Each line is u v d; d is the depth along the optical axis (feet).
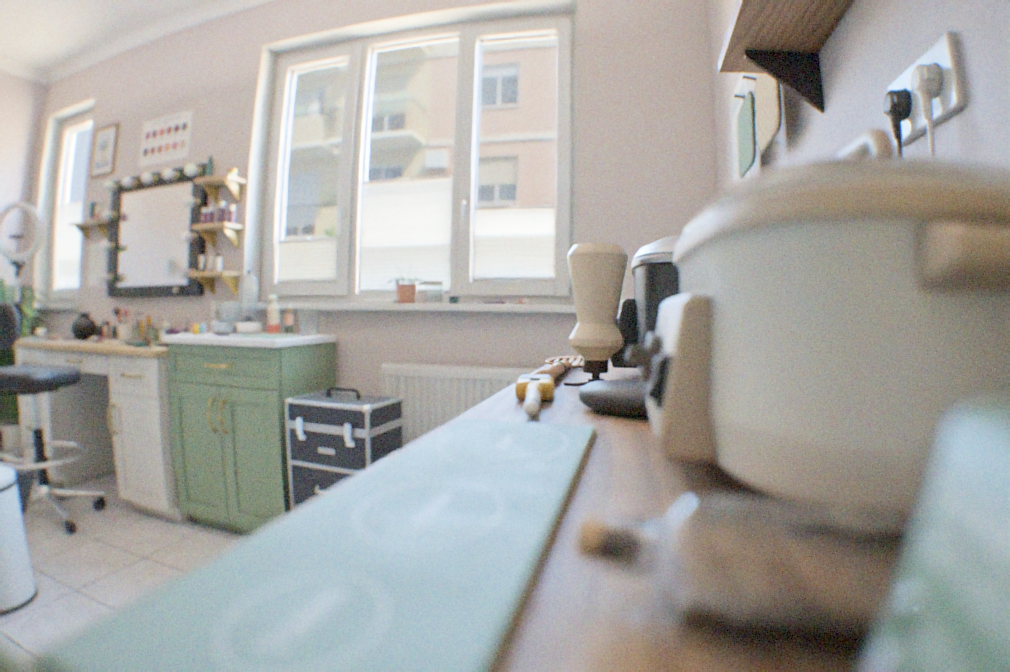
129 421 6.547
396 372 6.980
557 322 6.875
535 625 0.484
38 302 9.242
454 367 6.832
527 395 1.647
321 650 0.386
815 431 0.618
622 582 0.572
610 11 6.601
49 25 7.118
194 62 8.005
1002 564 0.174
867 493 0.589
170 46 8.137
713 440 0.847
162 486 6.424
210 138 7.925
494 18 7.330
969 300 0.522
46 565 4.698
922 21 1.460
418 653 0.396
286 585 0.488
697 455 0.853
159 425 6.385
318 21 7.472
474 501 0.774
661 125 6.534
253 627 0.405
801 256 0.626
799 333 0.634
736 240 0.741
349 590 0.492
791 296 0.642
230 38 7.833
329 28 7.433
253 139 7.772
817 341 0.614
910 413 0.551
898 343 0.554
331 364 7.299
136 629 0.365
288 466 5.989
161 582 4.957
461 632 0.432
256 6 7.720
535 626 0.483
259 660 0.360
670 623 0.482
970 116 1.275
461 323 7.126
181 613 0.405
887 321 0.559
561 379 2.421
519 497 0.796
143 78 8.285
